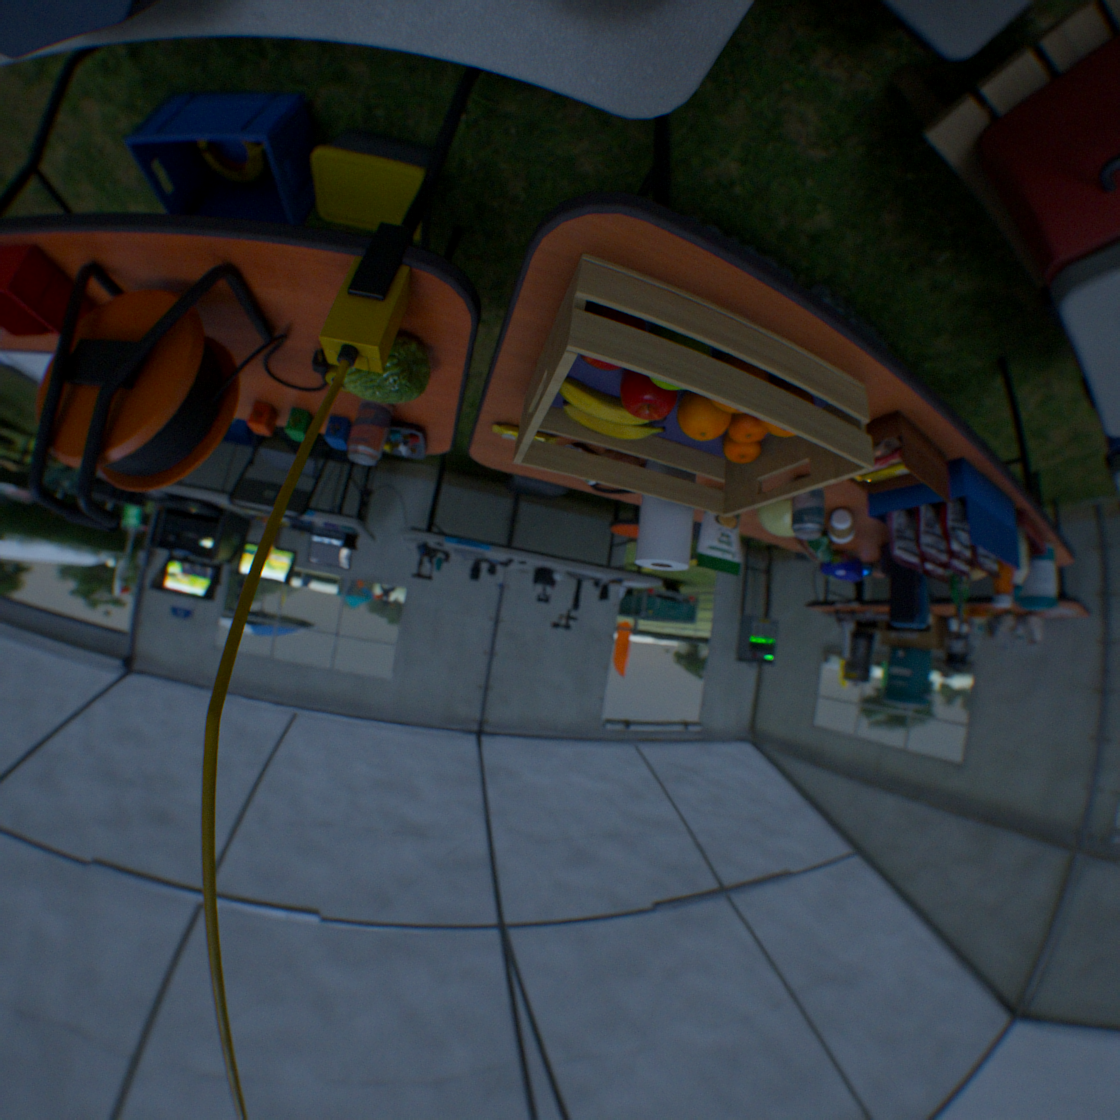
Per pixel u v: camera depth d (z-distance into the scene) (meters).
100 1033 0.542
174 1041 0.665
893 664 2.270
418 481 3.169
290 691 2.731
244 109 0.503
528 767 2.931
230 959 1.059
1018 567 0.519
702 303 0.355
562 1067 1.014
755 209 0.743
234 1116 0.531
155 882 1.149
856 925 1.747
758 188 0.695
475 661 3.163
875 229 0.684
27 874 0.863
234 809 1.769
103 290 0.353
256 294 0.404
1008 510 0.525
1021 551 0.605
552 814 2.499
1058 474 1.274
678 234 0.288
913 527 0.618
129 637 2.354
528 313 0.427
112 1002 0.663
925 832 1.963
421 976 1.295
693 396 0.476
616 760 3.237
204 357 0.387
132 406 0.320
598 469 0.626
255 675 2.667
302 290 0.402
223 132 0.482
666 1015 1.264
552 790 2.732
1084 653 1.299
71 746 1.579
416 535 2.310
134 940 0.922
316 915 1.357
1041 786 1.343
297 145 0.612
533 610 3.343
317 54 0.458
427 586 3.117
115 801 1.447
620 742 3.445
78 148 0.492
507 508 3.361
